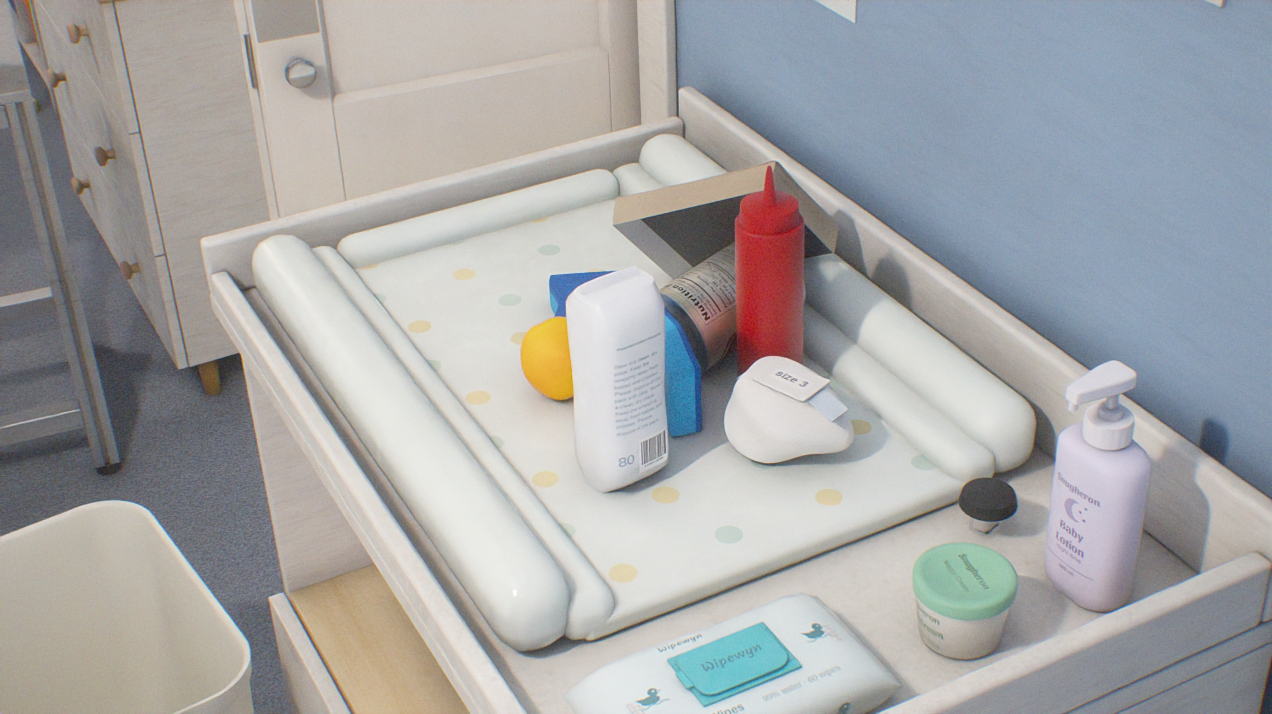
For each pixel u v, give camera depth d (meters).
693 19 1.815
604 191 1.751
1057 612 1.249
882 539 1.324
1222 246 1.207
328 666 1.773
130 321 3.311
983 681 1.107
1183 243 1.241
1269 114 1.133
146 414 3.044
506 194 1.725
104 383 3.132
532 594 1.193
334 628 1.813
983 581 1.195
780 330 1.398
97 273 3.470
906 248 1.518
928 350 1.422
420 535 1.345
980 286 1.483
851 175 1.621
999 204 1.426
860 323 1.479
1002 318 1.416
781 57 1.675
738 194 1.463
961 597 1.182
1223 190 1.190
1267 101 1.131
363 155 1.878
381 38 1.831
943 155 1.478
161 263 2.886
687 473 1.365
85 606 2.049
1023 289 1.429
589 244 1.680
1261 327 1.195
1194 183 1.214
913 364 1.422
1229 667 1.235
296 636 1.819
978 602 1.176
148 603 2.066
